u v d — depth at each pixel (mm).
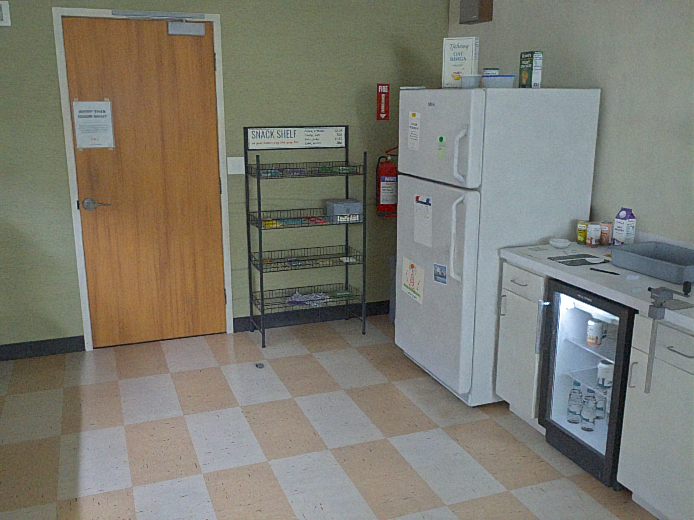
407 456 3193
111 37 4150
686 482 2452
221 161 4550
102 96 4207
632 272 2954
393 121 4944
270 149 4626
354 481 2986
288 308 4981
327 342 4669
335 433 3411
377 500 2846
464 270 3431
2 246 4197
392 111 4923
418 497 2867
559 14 3796
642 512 2764
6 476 3025
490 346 3592
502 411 3649
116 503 2825
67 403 3743
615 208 3519
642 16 3243
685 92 3050
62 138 4180
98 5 4085
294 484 2963
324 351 4505
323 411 3648
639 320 2599
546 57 3933
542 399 3233
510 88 3284
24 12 3956
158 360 4351
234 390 3908
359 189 4969
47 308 4375
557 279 3102
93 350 4522
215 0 4317
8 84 4010
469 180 3318
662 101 3175
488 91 3242
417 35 4859
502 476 3026
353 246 5056
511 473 3050
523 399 3371
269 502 2832
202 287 4713
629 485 2726
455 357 3591
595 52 3558
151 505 2811
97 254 4411
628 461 2720
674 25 3074
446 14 4902
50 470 3074
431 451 3238
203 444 3303
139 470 3074
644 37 3242
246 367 4239
